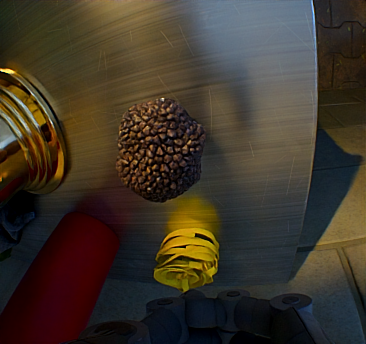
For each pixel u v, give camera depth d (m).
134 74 0.119
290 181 0.148
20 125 0.129
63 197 0.202
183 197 0.174
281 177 0.148
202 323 0.078
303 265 0.263
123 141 0.106
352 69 0.745
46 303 0.131
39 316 0.121
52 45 0.112
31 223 0.255
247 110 0.123
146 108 0.105
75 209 0.211
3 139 0.119
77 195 0.195
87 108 0.137
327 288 0.224
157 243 0.221
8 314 0.114
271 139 0.131
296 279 0.250
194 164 0.114
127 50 0.111
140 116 0.103
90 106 0.136
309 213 0.336
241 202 0.168
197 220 0.188
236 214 0.177
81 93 0.131
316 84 0.106
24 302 0.124
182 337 0.075
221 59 0.108
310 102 0.112
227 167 0.150
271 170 0.145
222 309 0.080
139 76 0.120
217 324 0.079
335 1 0.598
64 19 0.101
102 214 0.206
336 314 0.192
